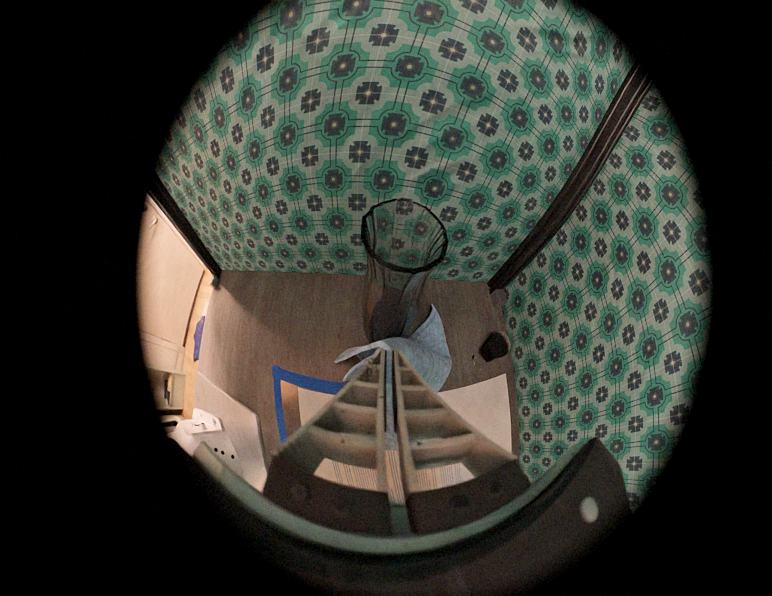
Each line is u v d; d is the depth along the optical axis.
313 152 0.114
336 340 0.246
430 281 0.354
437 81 0.079
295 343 0.213
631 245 0.061
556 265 0.225
